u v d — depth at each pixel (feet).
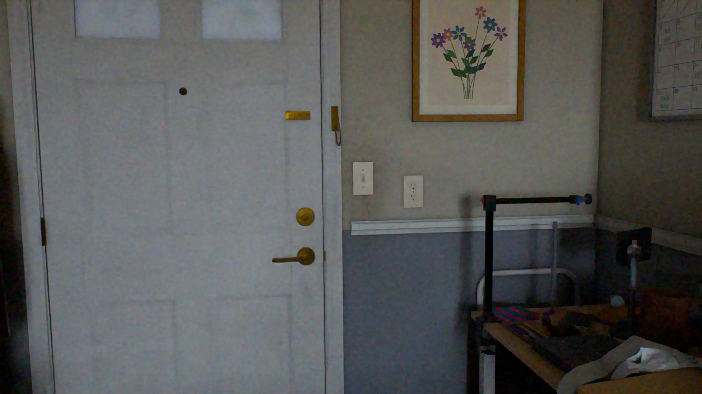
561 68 7.324
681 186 6.034
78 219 6.688
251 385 7.173
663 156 6.293
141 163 6.734
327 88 6.900
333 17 6.818
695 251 5.823
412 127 7.128
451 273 7.382
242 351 7.116
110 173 6.696
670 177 6.193
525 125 7.330
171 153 6.763
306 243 7.089
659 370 4.124
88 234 6.739
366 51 6.959
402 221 7.199
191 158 6.801
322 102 6.943
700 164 5.765
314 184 7.033
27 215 6.553
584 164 7.494
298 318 7.166
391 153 7.123
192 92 6.730
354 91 6.985
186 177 6.814
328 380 7.260
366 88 7.002
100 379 6.914
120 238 6.775
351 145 7.044
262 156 6.921
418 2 6.937
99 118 6.621
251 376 7.162
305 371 7.245
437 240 7.313
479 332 6.416
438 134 7.183
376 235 7.195
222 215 6.922
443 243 7.328
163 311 6.935
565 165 7.459
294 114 6.908
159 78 6.663
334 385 7.273
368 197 7.136
